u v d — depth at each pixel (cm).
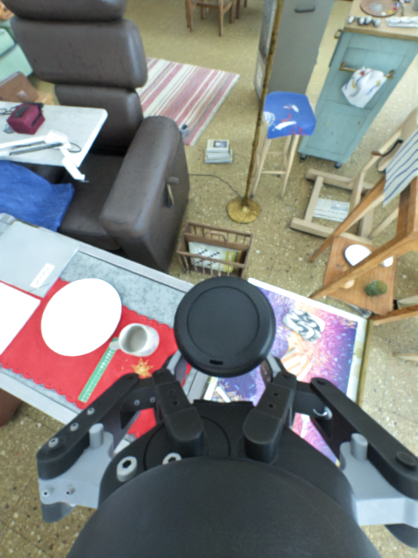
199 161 177.8
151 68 235.2
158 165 90.0
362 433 7.8
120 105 100.0
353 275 74.4
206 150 178.7
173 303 68.5
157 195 88.3
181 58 242.6
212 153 170.0
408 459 6.6
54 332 64.9
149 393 11.9
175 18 282.4
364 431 7.9
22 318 67.5
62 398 58.9
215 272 131.4
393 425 103.9
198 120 197.9
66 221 99.9
